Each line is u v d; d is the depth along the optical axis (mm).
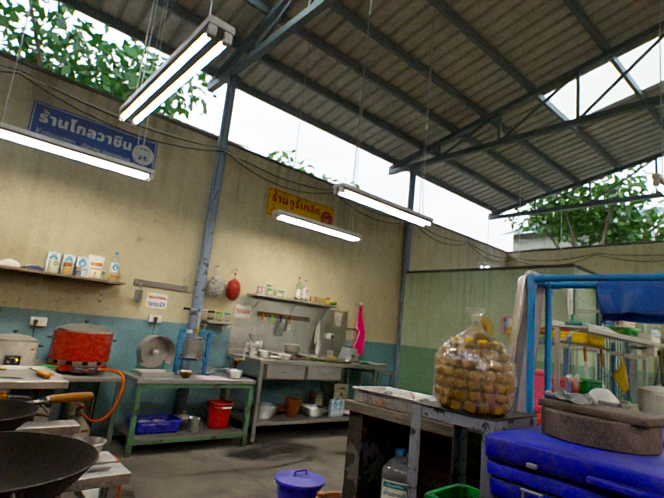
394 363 6889
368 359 6528
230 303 5136
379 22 5047
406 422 1957
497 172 8426
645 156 8048
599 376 5259
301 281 5826
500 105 6525
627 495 975
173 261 4736
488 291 5911
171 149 4808
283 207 5716
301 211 5903
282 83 5940
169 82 2302
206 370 4586
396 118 6738
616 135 7374
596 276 1570
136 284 4458
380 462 2224
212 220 4935
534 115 6806
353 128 6985
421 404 1541
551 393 1394
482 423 1381
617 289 1668
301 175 5949
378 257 6820
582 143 7568
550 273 5355
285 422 4718
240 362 4974
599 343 3685
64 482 892
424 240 7599
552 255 8717
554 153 7847
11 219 3849
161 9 4809
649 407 3237
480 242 8743
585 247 8285
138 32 5044
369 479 2160
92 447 1090
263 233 5494
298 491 2608
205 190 5031
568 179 8574
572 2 4785
